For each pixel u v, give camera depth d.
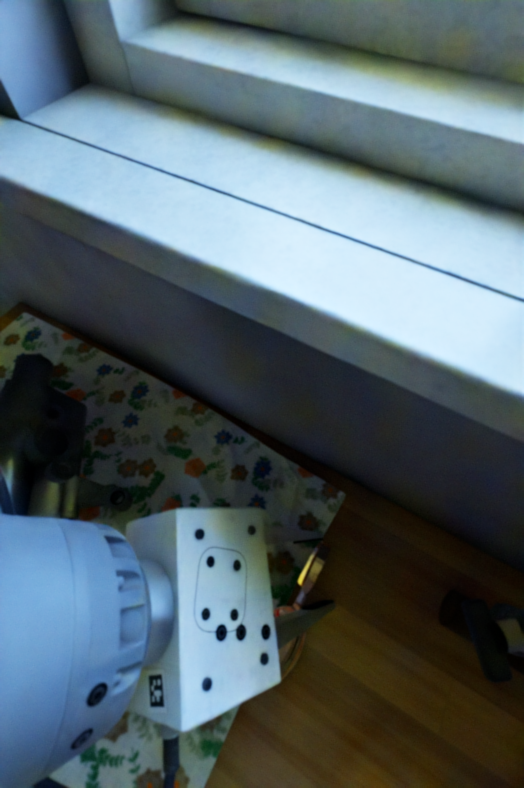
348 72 0.193
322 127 0.195
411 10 0.182
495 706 0.296
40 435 0.359
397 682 0.303
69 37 0.227
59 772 0.276
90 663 0.138
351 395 0.269
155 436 0.413
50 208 0.190
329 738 0.286
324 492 0.381
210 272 0.161
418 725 0.290
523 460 0.225
